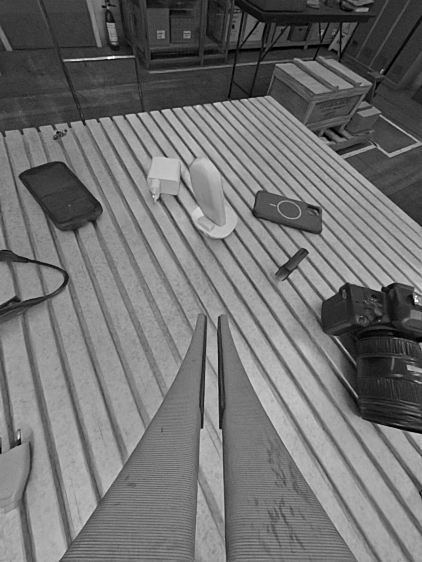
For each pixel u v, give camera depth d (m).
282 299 0.391
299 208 0.479
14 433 0.259
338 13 2.058
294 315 0.378
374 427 0.315
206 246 0.426
